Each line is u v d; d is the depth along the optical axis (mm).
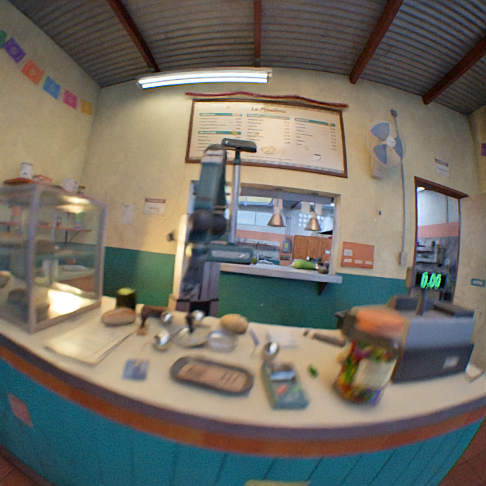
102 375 403
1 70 908
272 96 1583
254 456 315
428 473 179
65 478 461
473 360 789
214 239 1063
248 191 1860
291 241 8611
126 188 1968
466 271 1112
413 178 1324
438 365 299
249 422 305
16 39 886
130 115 1959
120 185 1983
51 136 1589
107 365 445
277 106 1623
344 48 1123
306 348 604
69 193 608
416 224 1335
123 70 1786
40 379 425
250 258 1066
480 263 931
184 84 1822
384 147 1218
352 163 1488
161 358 516
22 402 471
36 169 1519
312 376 442
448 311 334
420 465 197
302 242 7976
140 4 995
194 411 332
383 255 1438
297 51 1337
